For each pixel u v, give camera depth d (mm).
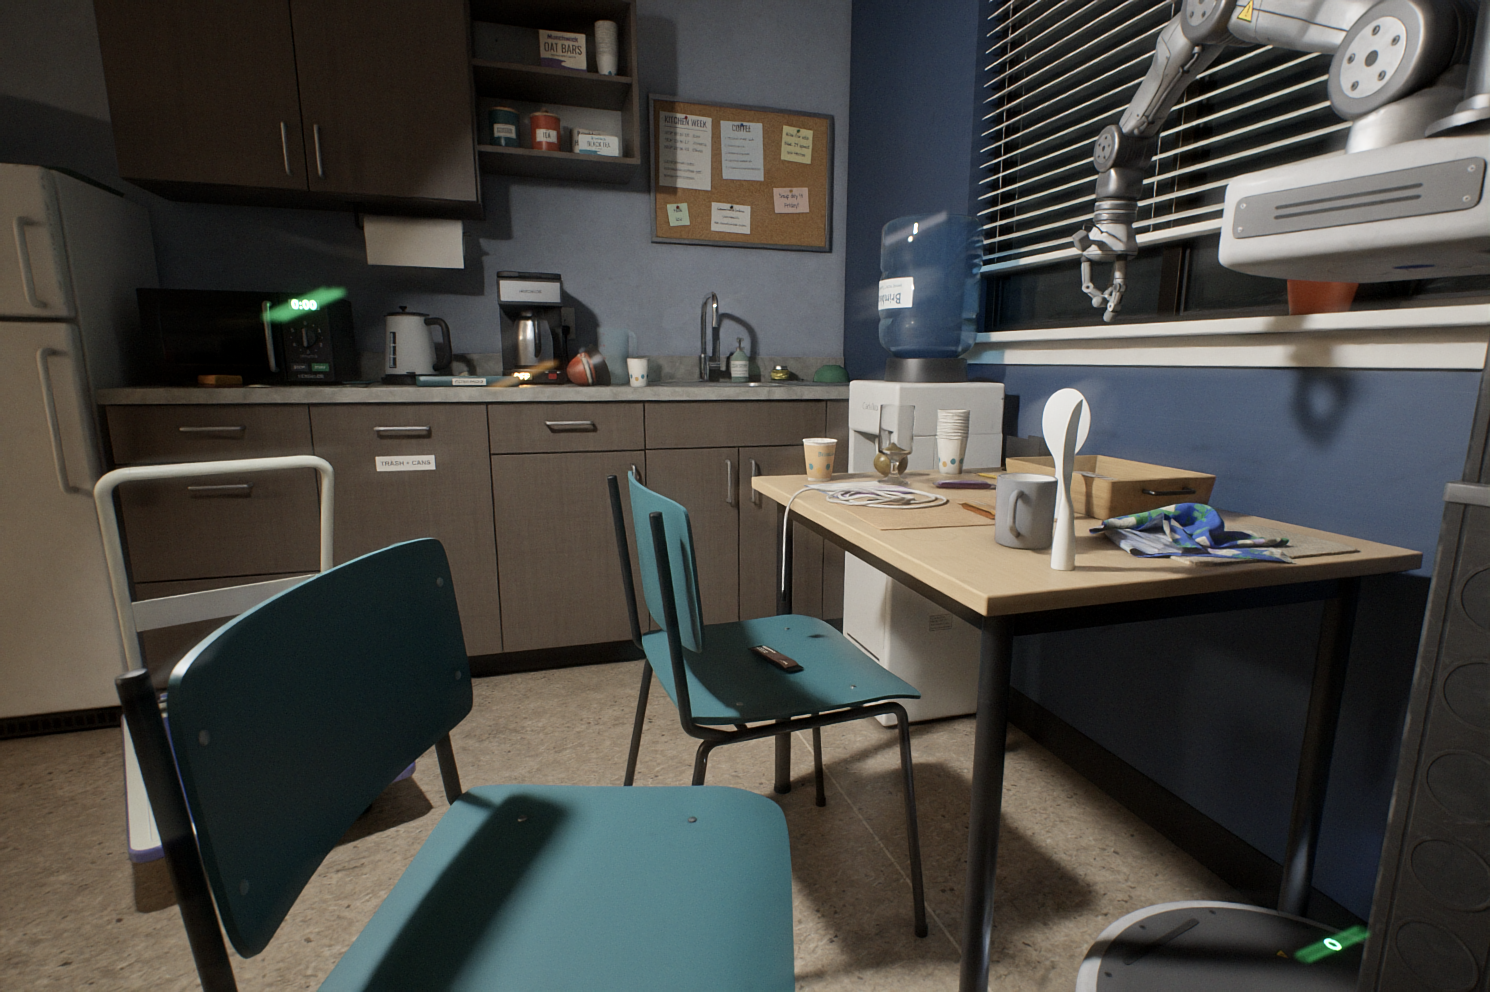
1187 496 1273
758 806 941
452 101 2263
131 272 2183
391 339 2356
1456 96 650
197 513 2032
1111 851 1587
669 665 1371
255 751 583
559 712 2191
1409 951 681
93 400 1958
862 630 2181
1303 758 1162
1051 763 1935
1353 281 813
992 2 2140
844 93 2953
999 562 986
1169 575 932
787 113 2876
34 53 2207
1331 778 1294
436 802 1742
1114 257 1141
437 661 876
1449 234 559
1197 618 1538
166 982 1235
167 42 2034
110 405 1932
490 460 2254
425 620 860
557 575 2360
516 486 2272
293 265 2501
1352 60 710
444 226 2417
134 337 2179
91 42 2241
